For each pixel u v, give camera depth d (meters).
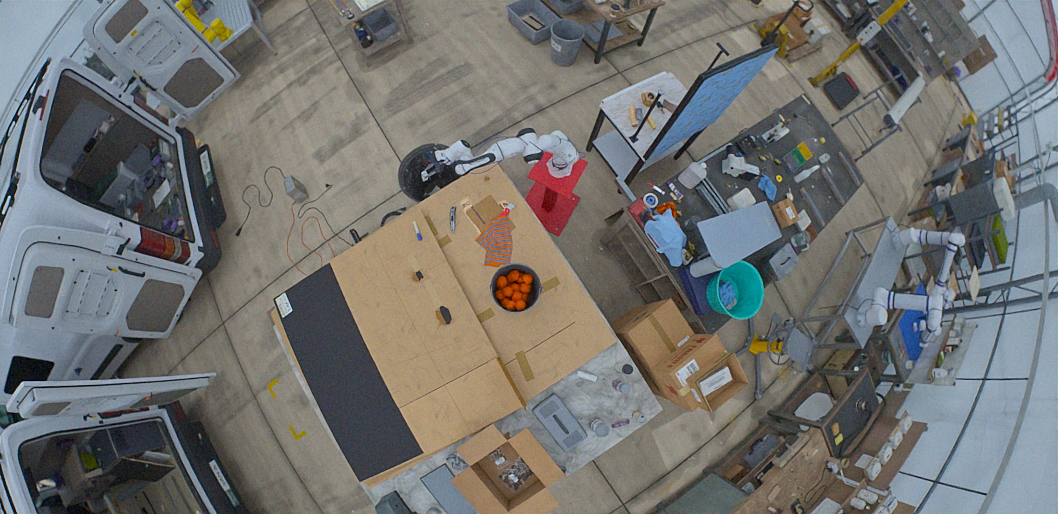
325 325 2.329
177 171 2.884
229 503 2.614
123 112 2.163
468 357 2.295
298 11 3.913
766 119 2.605
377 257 2.390
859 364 2.646
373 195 3.456
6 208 0.785
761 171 2.527
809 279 3.326
